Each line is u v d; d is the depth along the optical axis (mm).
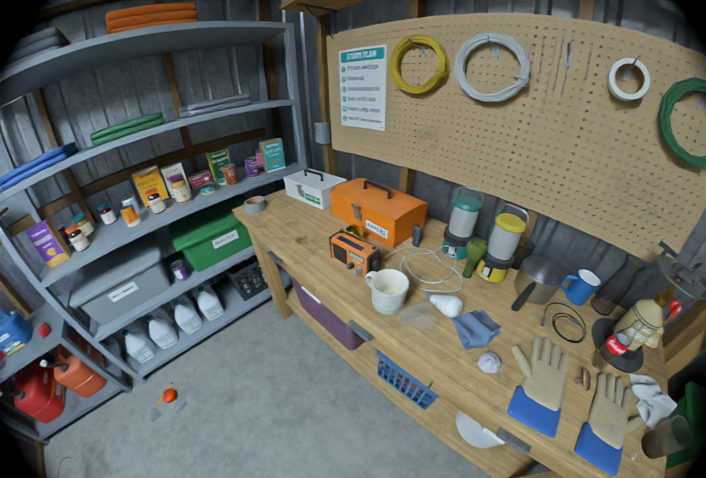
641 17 248
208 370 1263
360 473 868
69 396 822
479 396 426
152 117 783
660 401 281
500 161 693
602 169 477
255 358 1363
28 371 645
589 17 325
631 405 325
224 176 1210
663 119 288
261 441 967
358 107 992
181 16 641
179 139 1214
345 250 727
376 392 1210
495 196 840
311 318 1425
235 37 952
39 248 580
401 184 1067
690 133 262
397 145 956
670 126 280
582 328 524
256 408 1109
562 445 310
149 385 1114
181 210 1017
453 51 614
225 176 1201
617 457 241
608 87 367
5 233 403
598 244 624
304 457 922
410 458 917
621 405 324
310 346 1452
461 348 525
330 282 716
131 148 1020
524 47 474
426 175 1024
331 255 798
